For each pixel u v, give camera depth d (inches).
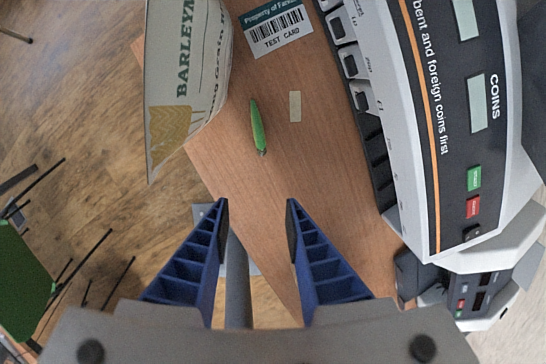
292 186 13.46
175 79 4.27
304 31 10.49
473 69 5.89
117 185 41.87
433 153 7.65
